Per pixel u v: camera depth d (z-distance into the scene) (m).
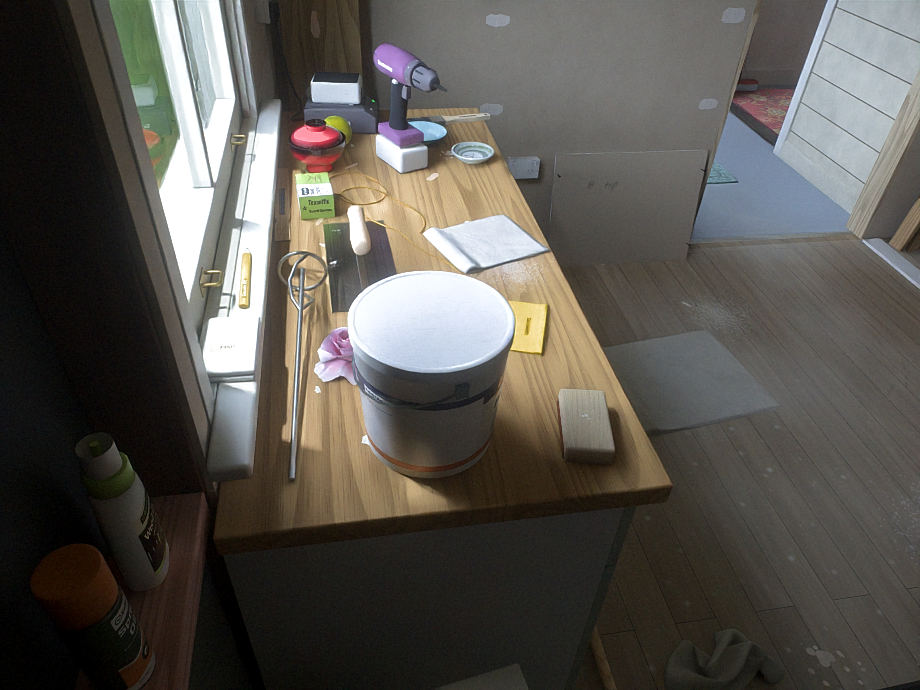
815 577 1.632
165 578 0.680
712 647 1.486
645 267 2.684
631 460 0.844
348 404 0.899
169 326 0.632
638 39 2.215
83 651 0.531
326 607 0.877
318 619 0.893
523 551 0.871
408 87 1.359
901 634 1.528
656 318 2.423
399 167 1.432
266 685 0.985
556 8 2.109
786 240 2.901
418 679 1.057
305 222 1.266
